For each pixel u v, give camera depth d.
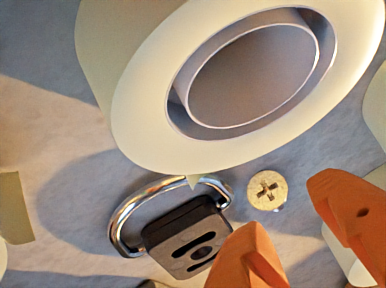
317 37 0.150
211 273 0.111
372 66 0.194
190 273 0.228
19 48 0.137
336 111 0.204
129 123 0.136
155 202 0.201
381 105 0.197
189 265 0.224
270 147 0.164
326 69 0.150
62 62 0.144
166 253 0.211
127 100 0.130
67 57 0.144
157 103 0.135
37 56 0.140
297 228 0.255
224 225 0.213
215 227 0.211
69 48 0.142
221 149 0.156
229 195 0.205
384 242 0.097
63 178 0.174
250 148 0.161
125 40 0.123
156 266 0.231
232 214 0.226
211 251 0.223
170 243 0.207
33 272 0.202
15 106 0.148
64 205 0.183
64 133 0.161
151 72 0.127
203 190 0.207
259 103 0.154
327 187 0.110
